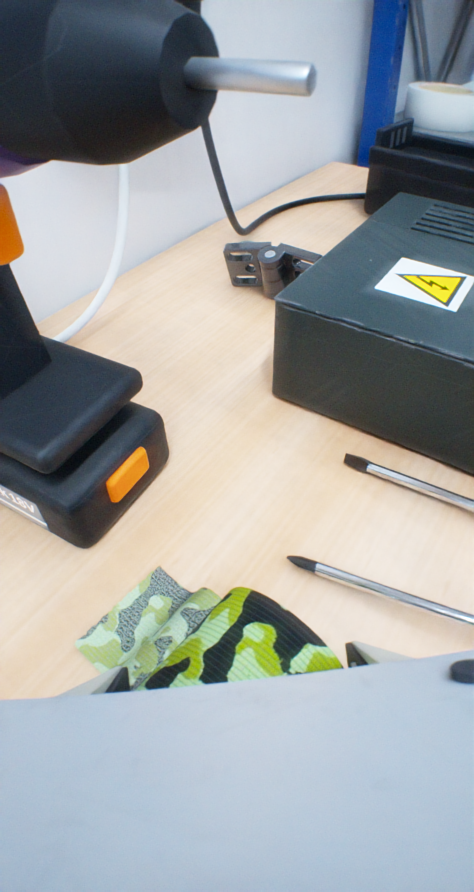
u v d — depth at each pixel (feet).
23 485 0.717
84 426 0.684
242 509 0.830
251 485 0.866
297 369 0.935
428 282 0.889
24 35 0.298
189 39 0.310
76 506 0.696
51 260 1.235
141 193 1.387
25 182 1.082
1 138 0.374
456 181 1.431
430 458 0.903
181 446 0.937
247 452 0.922
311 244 1.555
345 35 1.872
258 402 1.022
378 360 0.819
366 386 0.868
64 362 0.774
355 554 0.765
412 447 0.896
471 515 0.811
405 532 0.791
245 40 1.442
